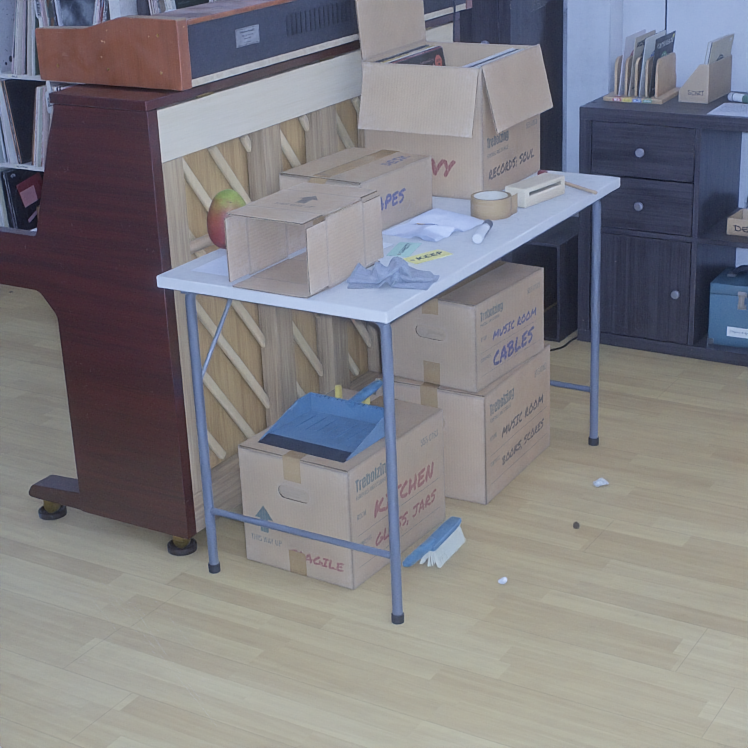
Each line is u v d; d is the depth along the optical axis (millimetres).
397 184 3479
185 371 3421
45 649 3204
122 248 3329
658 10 4780
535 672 3044
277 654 3148
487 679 3027
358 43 3828
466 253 3269
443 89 3611
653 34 4689
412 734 2860
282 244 3244
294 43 3552
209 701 2993
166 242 3285
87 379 3527
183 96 3257
